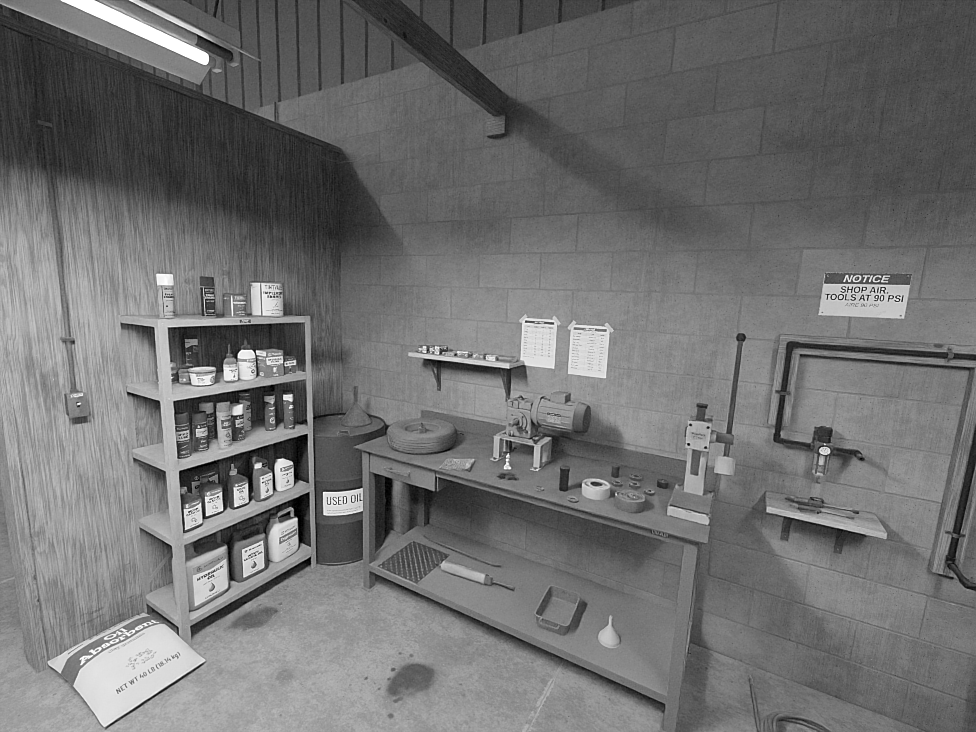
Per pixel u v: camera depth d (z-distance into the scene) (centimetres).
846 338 185.0
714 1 197.7
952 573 177.1
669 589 238.4
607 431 245.0
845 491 195.1
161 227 228.1
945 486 178.2
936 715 188.6
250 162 264.1
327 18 311.4
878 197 178.3
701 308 214.7
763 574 215.0
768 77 191.3
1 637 222.8
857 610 198.0
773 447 206.7
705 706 199.1
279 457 267.8
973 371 168.2
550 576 260.6
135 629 214.4
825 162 185.2
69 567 210.7
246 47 356.7
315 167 303.0
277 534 269.3
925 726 190.9
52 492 202.3
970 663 181.2
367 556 265.3
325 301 322.5
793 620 211.0
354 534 292.3
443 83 270.1
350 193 317.9
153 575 242.5
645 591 245.1
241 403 245.0
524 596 242.3
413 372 308.6
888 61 172.3
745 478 214.0
